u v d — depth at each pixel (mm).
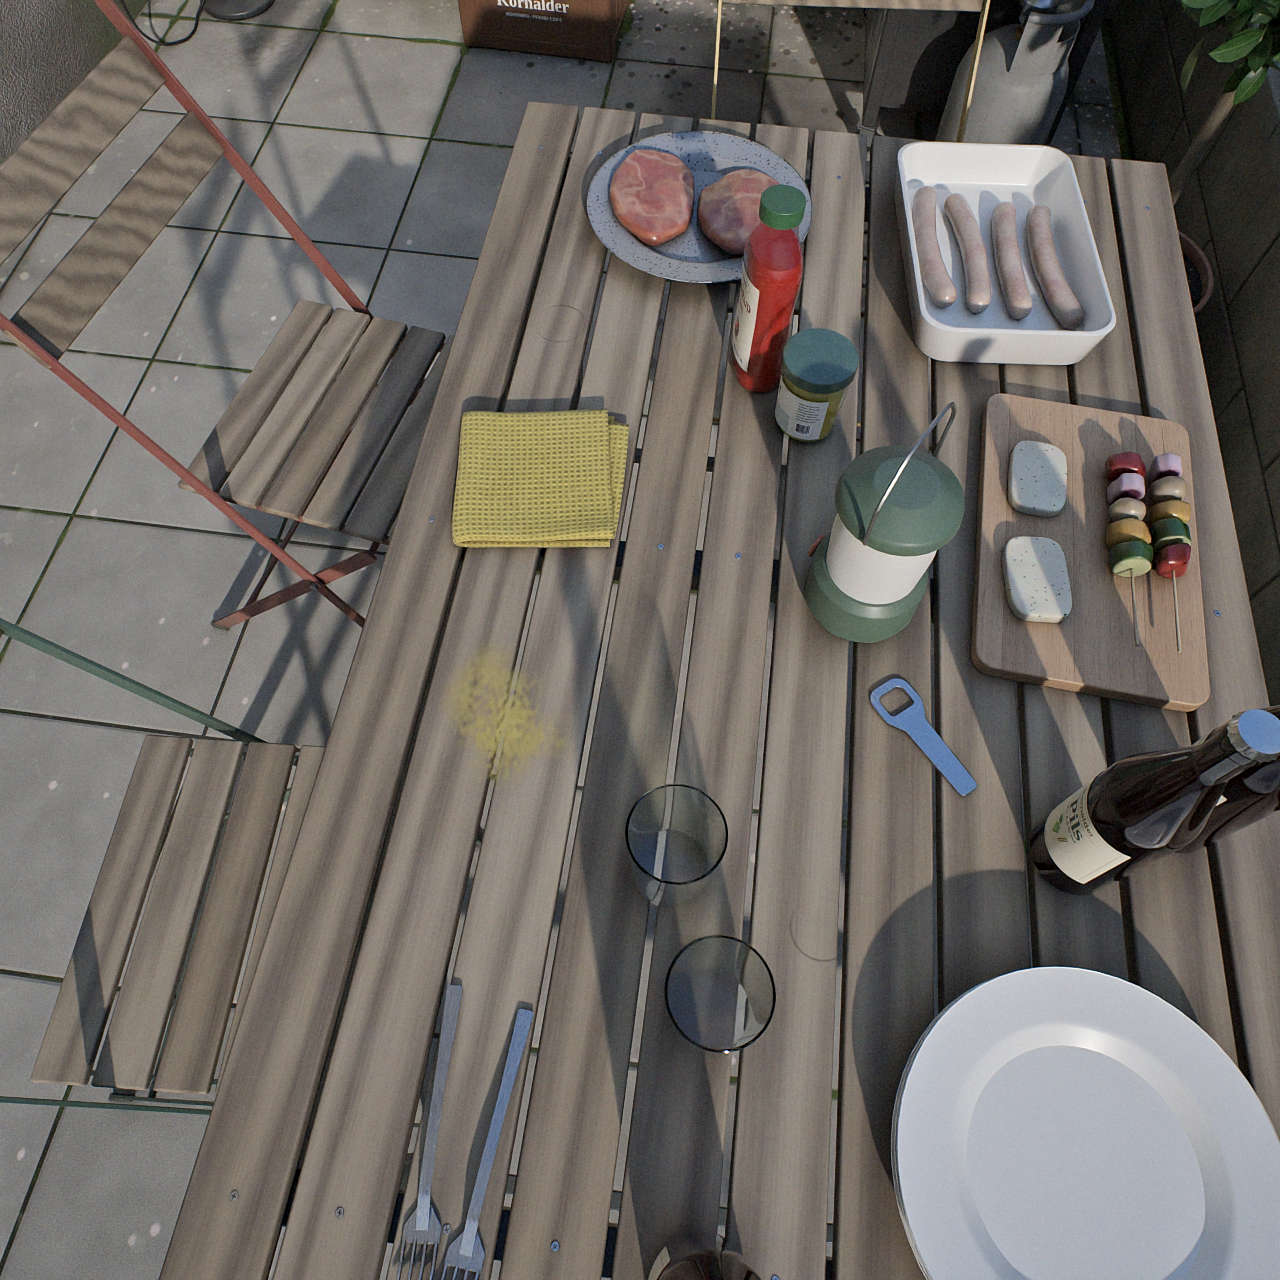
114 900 1002
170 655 1642
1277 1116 665
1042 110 1911
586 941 714
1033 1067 660
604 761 781
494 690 809
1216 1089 643
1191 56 1356
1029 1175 629
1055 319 1018
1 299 2036
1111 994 670
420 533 884
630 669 821
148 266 2090
